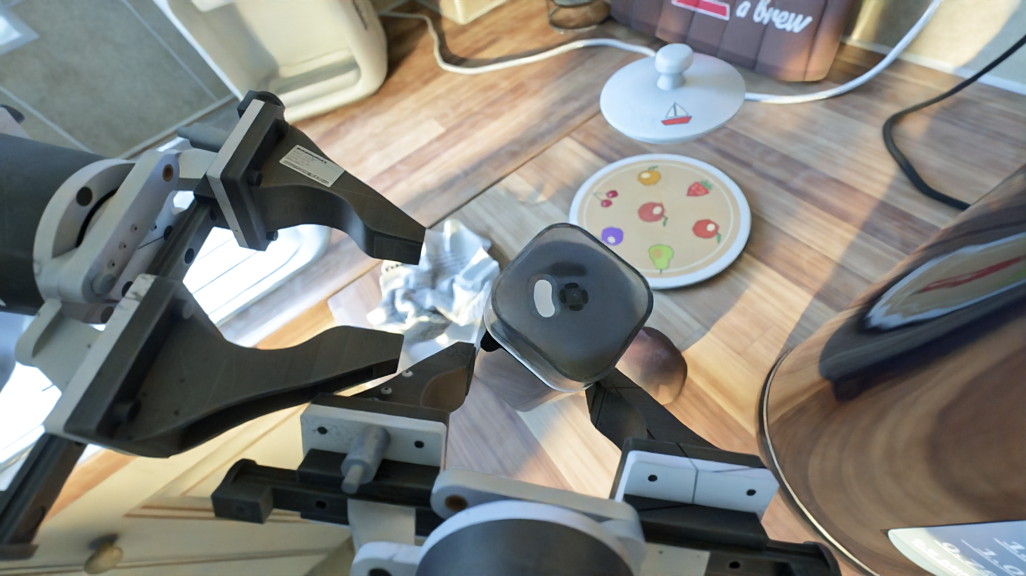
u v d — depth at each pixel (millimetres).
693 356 326
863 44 474
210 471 560
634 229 393
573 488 294
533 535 85
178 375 111
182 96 723
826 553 114
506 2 730
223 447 556
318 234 497
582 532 89
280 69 665
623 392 166
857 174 384
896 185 369
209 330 119
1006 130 375
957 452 135
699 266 357
